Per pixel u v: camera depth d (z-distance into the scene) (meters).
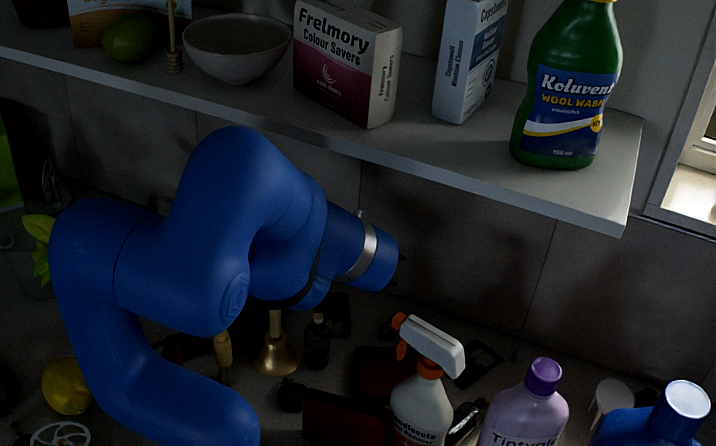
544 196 0.685
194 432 0.615
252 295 0.638
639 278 0.969
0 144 1.196
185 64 0.852
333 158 1.069
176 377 0.645
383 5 0.902
